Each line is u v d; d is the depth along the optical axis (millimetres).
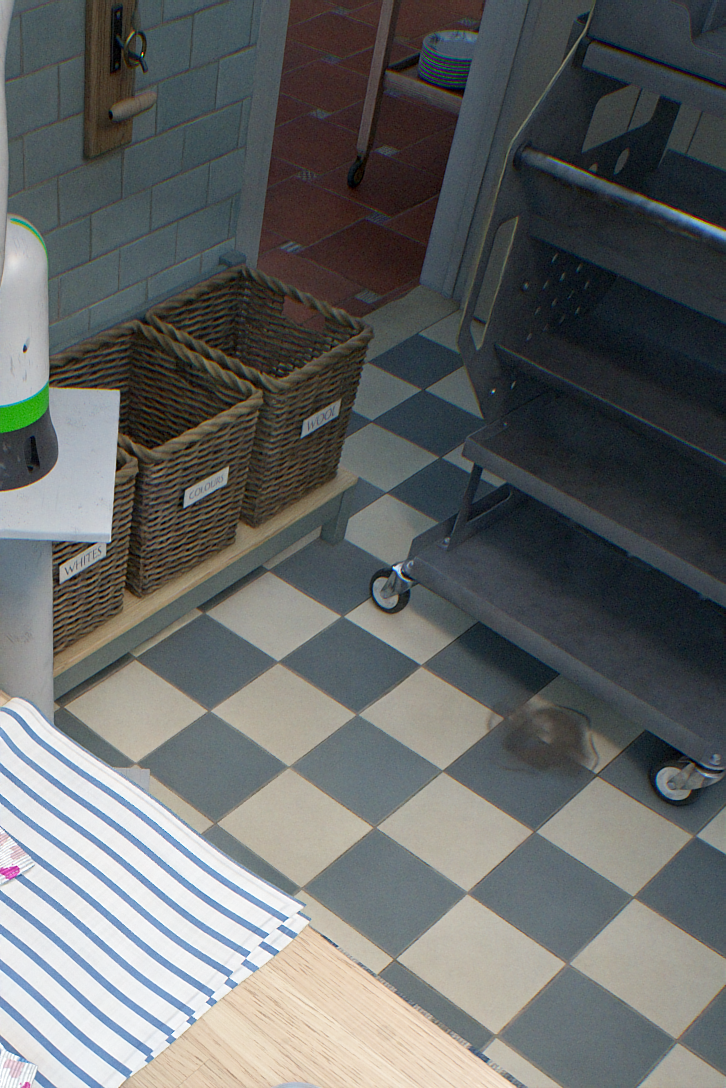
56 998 798
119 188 2047
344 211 3390
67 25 1786
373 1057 777
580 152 1761
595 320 2069
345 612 2405
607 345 2023
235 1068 772
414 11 4266
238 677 2294
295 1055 777
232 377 2068
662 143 1890
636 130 1819
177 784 2135
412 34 4144
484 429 2098
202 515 2149
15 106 1808
